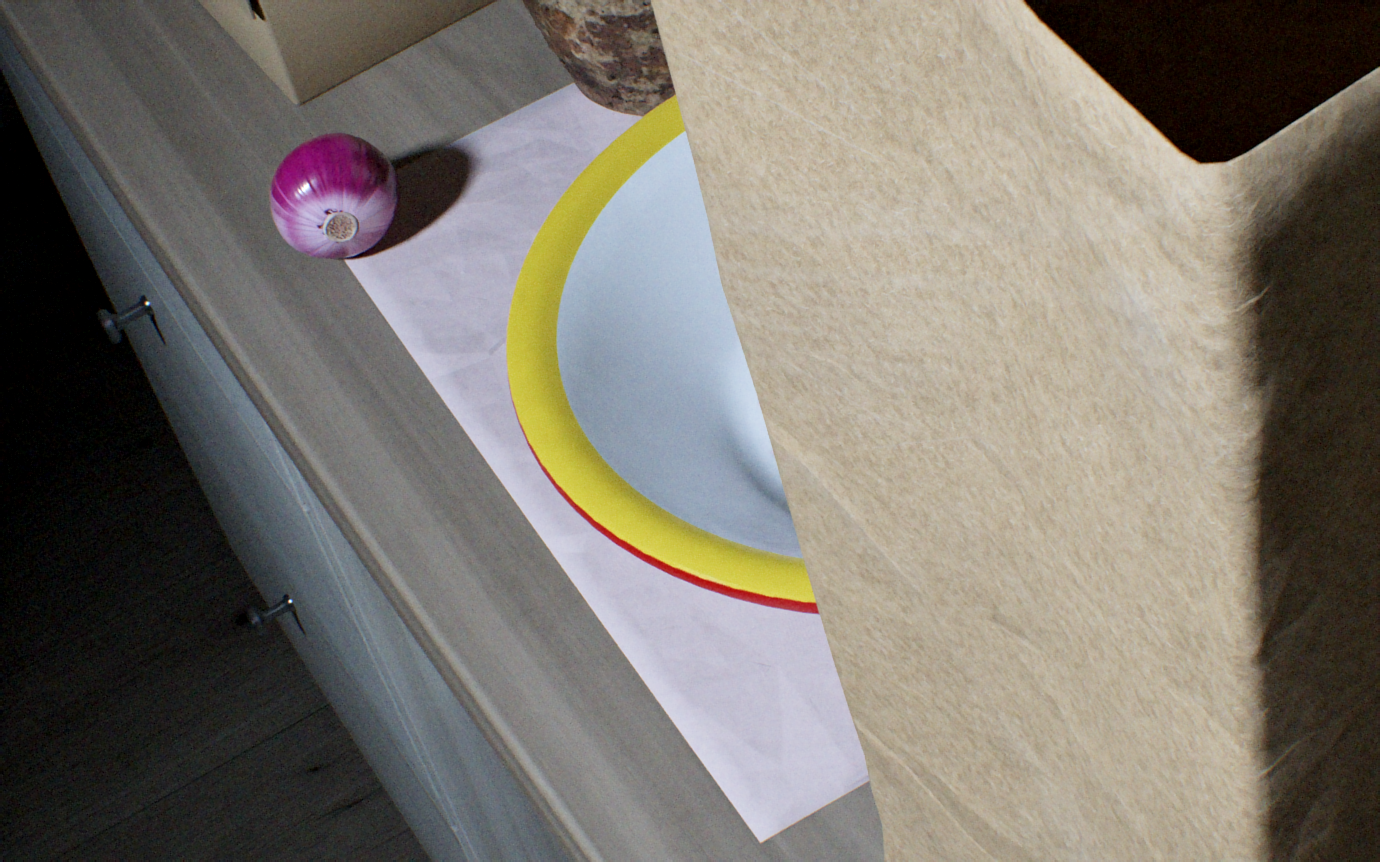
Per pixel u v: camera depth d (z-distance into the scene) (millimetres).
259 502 1316
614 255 676
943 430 359
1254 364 258
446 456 691
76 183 1371
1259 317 253
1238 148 445
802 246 360
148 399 2106
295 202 735
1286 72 441
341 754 1793
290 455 742
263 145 809
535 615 644
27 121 1498
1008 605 378
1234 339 255
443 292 739
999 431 342
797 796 588
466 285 739
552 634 638
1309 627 297
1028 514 348
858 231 343
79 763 1835
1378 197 254
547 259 666
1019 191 296
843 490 404
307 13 801
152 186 806
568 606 644
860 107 322
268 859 1738
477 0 835
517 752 615
